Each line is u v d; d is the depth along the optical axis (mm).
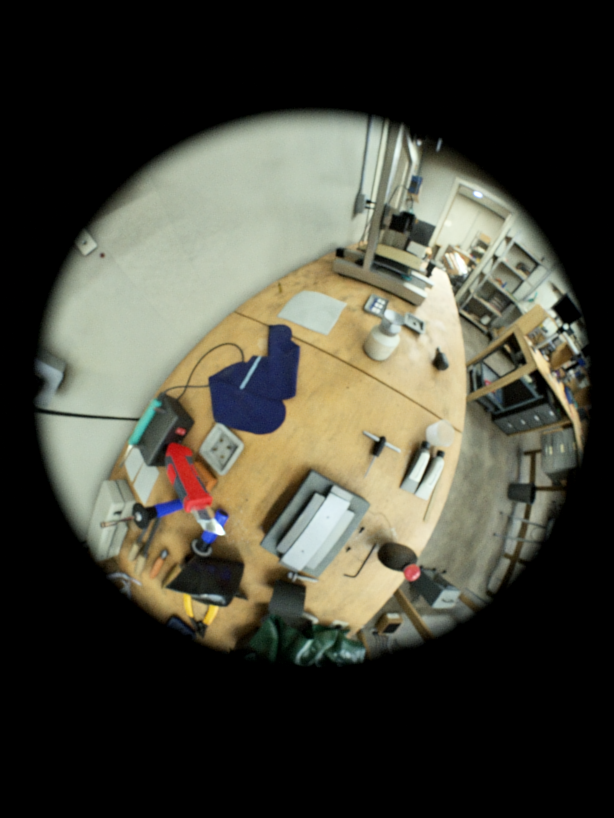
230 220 182
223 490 180
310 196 263
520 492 504
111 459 155
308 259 485
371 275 376
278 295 380
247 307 359
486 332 1644
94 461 111
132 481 158
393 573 116
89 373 96
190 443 209
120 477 154
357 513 148
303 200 262
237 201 157
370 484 189
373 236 269
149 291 148
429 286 387
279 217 261
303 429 226
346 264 387
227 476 191
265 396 242
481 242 1720
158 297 169
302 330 314
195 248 172
